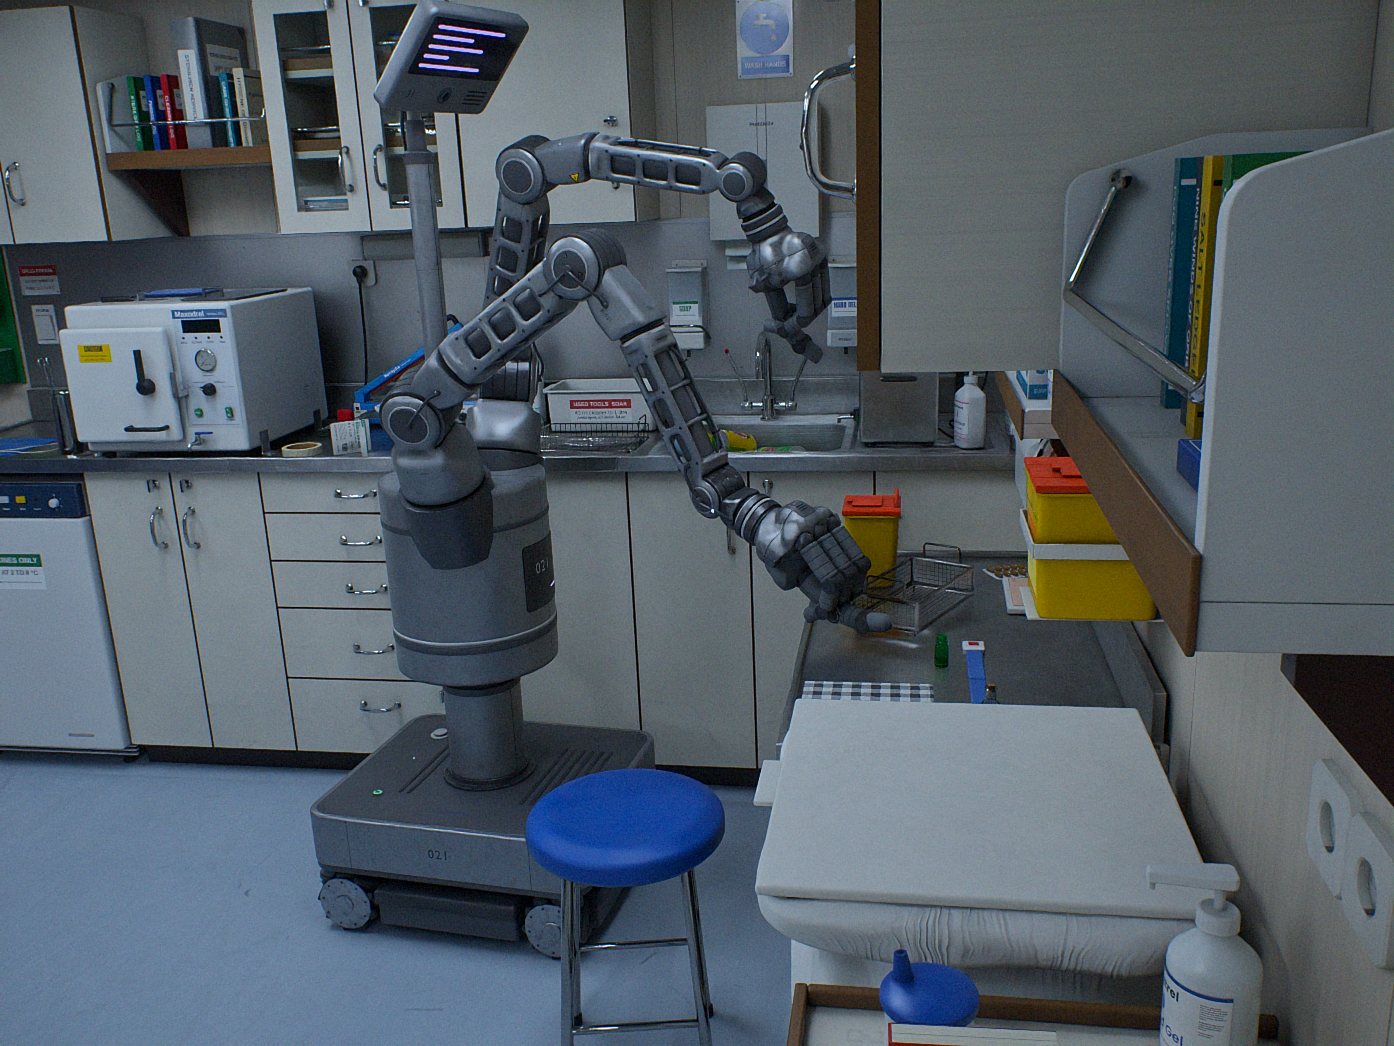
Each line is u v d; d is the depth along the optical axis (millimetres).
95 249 3672
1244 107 897
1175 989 970
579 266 2008
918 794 1314
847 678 1859
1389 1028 839
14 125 3271
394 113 3411
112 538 3256
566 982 2024
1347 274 457
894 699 1775
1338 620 493
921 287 969
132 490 3207
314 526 3149
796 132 3138
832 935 1152
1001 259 953
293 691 3294
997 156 933
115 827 3140
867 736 1456
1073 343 948
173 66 3485
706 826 2014
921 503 2876
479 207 3129
